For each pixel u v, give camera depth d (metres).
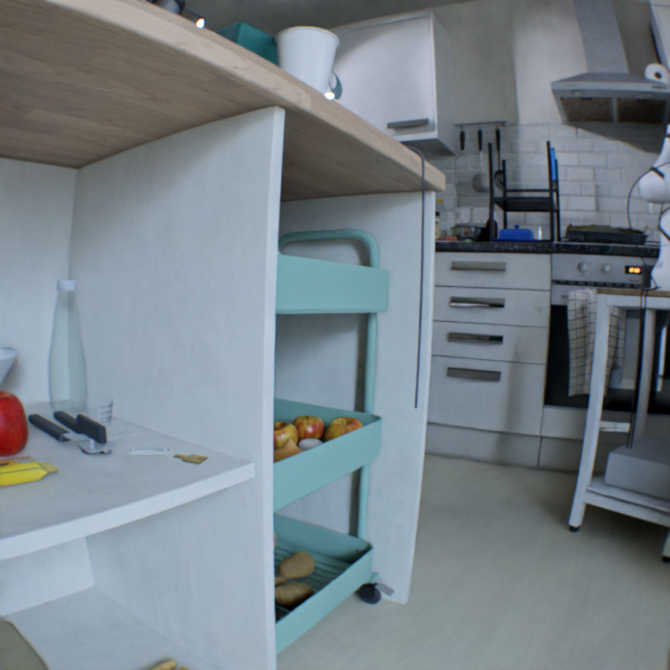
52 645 0.566
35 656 0.505
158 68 0.399
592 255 1.686
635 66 1.954
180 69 0.407
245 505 0.552
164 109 0.511
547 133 2.272
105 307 0.691
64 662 0.534
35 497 0.368
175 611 0.649
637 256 1.593
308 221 1.073
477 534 1.321
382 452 0.995
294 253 1.095
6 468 0.375
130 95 0.458
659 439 1.332
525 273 1.854
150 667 0.581
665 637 0.662
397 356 0.973
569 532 1.268
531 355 1.851
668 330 1.526
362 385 1.015
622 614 0.798
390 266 0.975
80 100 0.452
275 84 0.479
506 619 0.875
